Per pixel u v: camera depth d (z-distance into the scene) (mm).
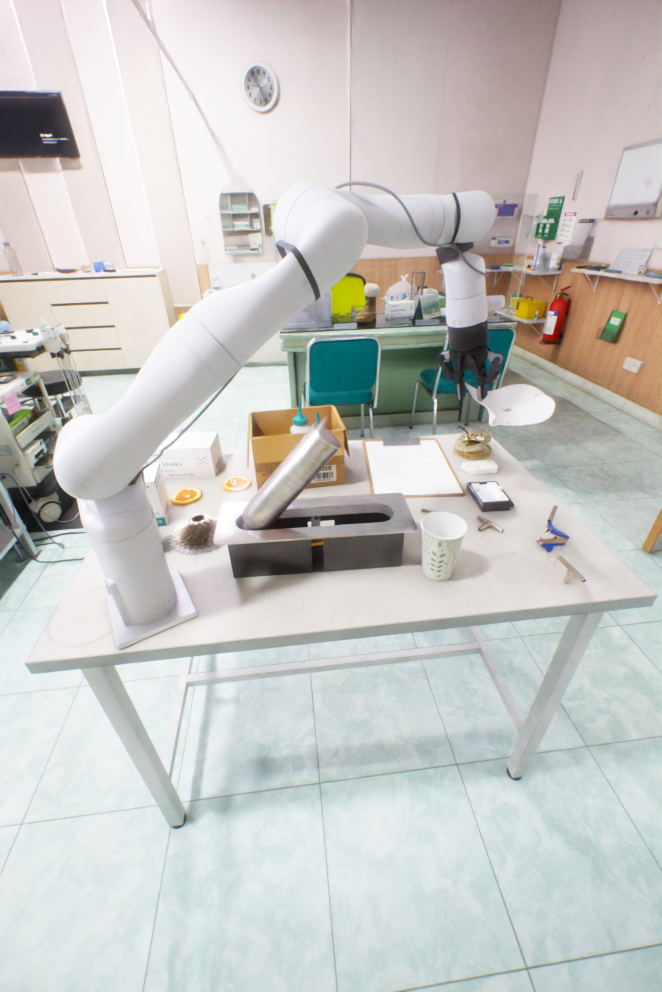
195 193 4143
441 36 3722
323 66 3756
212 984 866
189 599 727
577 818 1091
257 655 1531
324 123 3967
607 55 3258
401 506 803
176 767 1218
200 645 662
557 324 3920
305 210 500
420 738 1270
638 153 2991
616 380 3418
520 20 3738
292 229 515
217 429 3270
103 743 1280
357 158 4119
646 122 2972
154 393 509
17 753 1262
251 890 988
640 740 1250
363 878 1001
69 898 984
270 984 864
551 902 958
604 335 3443
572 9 3578
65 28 3448
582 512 2229
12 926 946
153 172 4001
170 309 4444
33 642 1604
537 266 4238
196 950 908
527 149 4251
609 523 2143
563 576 768
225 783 1180
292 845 1058
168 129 3850
